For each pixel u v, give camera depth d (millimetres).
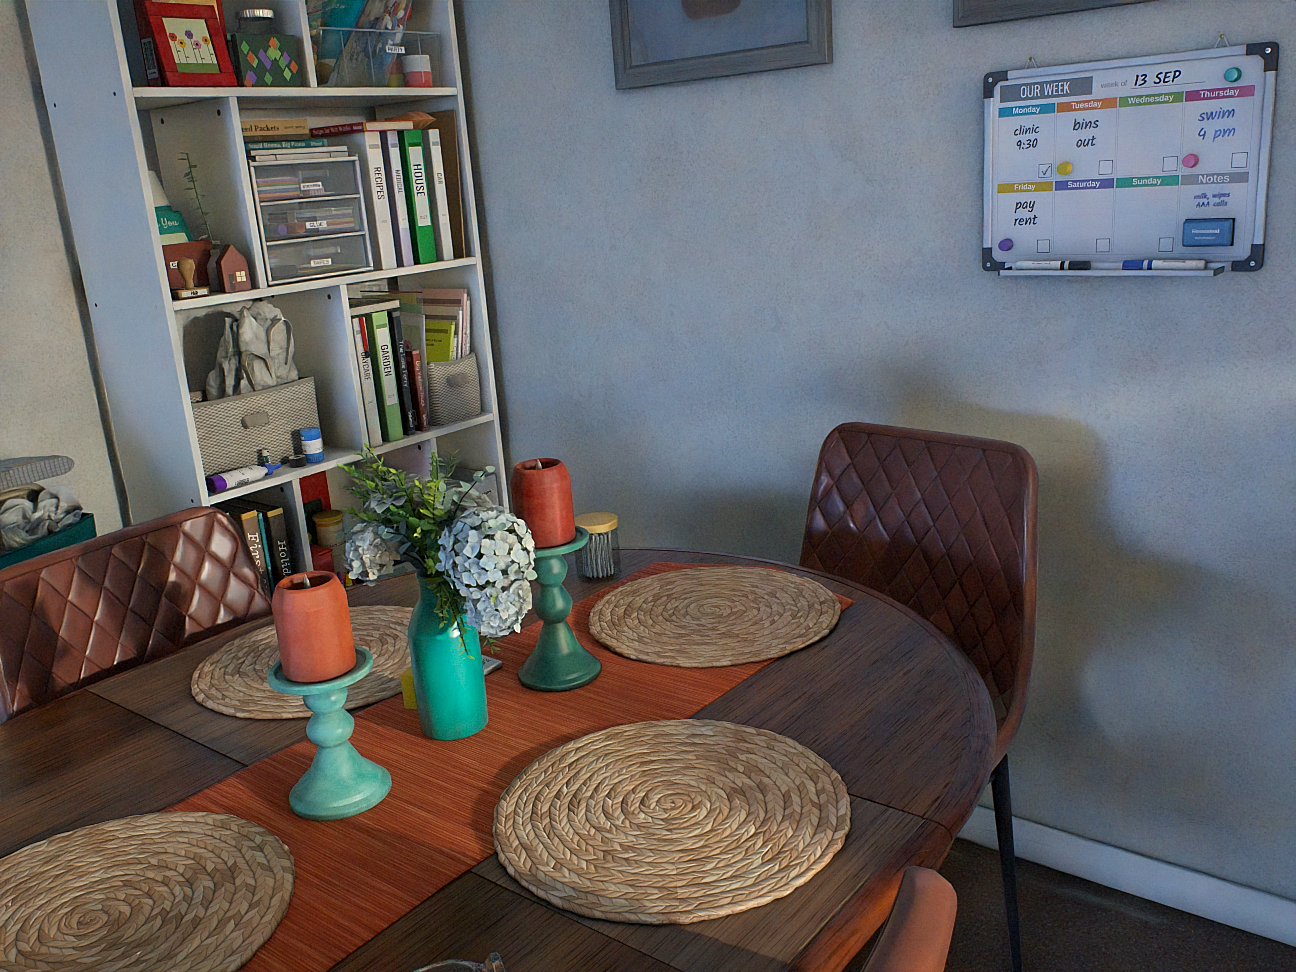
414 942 965
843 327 2197
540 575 1393
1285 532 1801
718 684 1390
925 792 1129
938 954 694
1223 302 1771
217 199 2281
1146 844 2085
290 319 2557
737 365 2375
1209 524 1870
